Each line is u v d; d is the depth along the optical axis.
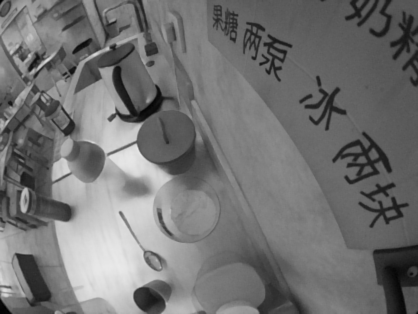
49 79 2.205
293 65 0.071
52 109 0.351
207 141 0.378
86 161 0.239
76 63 1.946
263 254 0.255
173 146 0.311
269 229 0.220
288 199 0.139
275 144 0.131
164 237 0.335
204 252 0.322
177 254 0.318
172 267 0.303
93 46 1.825
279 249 0.204
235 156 0.258
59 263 0.770
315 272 0.114
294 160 0.112
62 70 1.839
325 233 0.094
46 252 0.781
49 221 0.954
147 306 0.211
